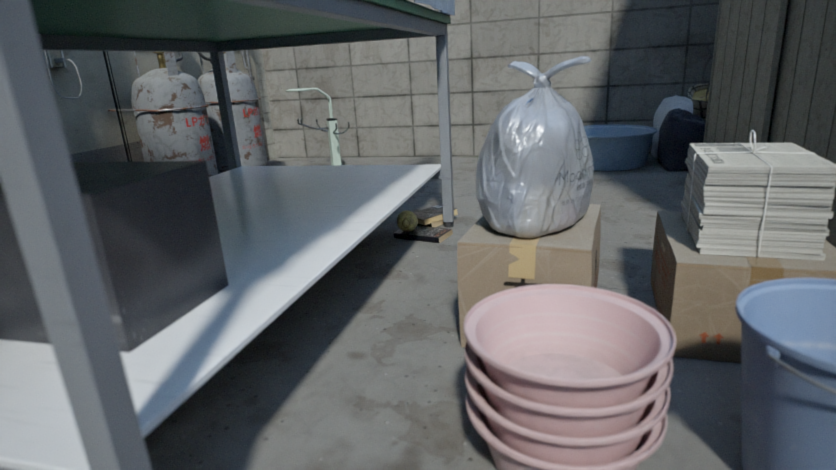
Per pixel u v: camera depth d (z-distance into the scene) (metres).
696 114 2.676
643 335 0.741
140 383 0.633
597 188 2.395
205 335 0.742
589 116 3.150
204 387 1.030
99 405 0.457
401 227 1.833
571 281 0.985
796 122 1.550
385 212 1.320
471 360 0.735
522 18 3.082
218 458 0.836
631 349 0.762
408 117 3.454
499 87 3.239
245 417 0.932
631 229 1.809
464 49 3.225
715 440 0.811
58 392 0.624
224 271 0.901
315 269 0.966
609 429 0.645
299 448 0.847
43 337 0.739
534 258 0.998
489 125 3.328
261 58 3.583
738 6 2.036
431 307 1.314
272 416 0.931
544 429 0.654
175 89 2.379
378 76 3.423
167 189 0.765
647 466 0.768
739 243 0.988
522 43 3.125
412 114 3.441
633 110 3.075
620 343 0.783
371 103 3.493
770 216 0.955
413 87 3.384
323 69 3.510
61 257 0.417
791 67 1.600
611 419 0.634
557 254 0.982
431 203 2.305
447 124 1.830
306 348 1.154
